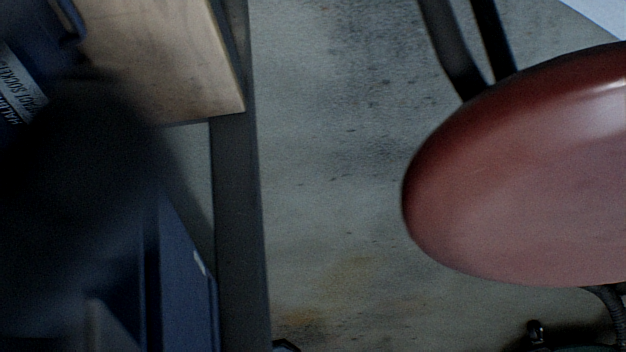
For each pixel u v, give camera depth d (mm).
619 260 900
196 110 1378
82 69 94
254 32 1689
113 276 1574
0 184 88
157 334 1561
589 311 2851
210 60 1287
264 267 1336
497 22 1068
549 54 1799
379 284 2570
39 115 89
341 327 2790
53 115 88
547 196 787
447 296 2669
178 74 1307
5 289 88
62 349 95
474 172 766
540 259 884
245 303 1288
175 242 1726
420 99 1891
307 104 1878
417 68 1808
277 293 2569
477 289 2647
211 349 1888
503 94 734
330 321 2748
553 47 1782
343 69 1795
